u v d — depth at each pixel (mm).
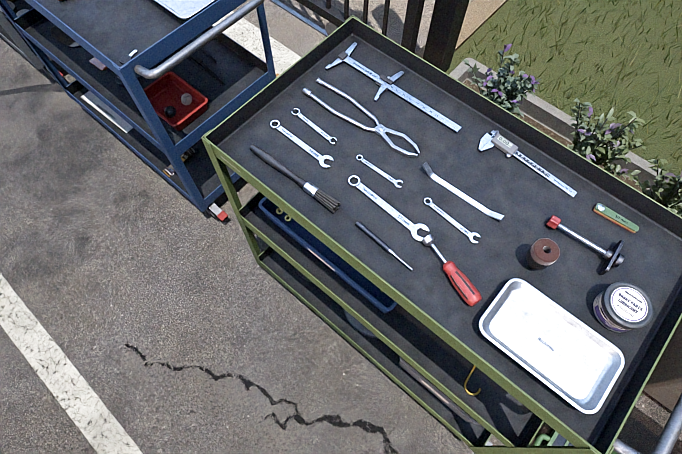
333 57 1147
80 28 1207
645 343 847
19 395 1568
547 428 1546
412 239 932
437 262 911
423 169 1006
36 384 1584
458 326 856
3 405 1553
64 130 2054
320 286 1226
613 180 953
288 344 1656
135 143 1871
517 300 868
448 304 874
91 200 1901
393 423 1546
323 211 957
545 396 804
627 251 927
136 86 1148
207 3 1209
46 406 1554
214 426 1534
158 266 1779
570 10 2261
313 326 1685
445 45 1908
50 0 1252
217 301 1721
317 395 1581
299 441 1518
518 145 1038
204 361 1626
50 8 1238
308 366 1623
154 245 1817
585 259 918
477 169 1008
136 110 1518
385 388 1594
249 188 1936
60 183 1934
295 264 1244
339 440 1521
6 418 1536
